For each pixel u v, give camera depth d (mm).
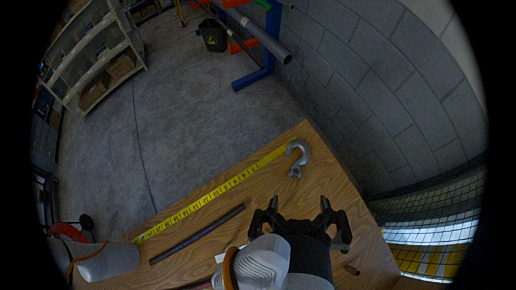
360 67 778
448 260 192
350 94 954
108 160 1290
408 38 422
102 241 942
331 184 427
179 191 1221
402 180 784
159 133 1429
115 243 270
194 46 1981
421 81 461
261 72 1647
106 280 259
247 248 98
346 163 1326
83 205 1046
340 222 173
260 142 1411
